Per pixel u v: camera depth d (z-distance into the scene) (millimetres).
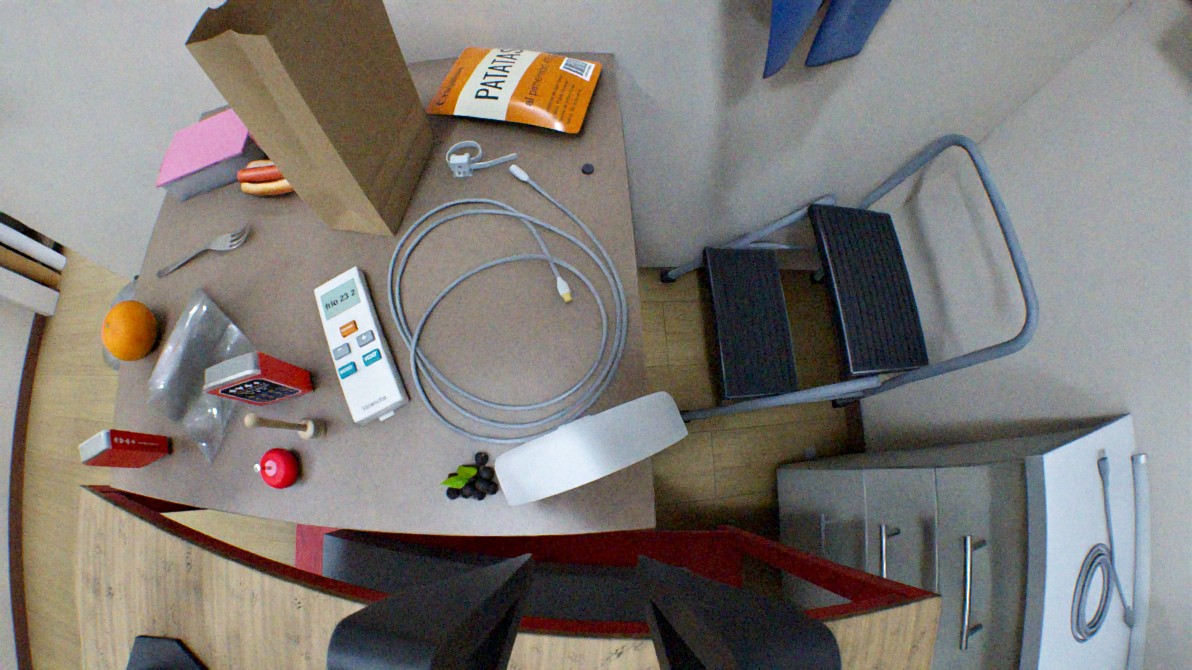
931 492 507
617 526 360
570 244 427
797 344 1237
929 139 645
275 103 227
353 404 345
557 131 466
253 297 379
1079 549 274
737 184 849
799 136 687
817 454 1152
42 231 506
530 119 434
